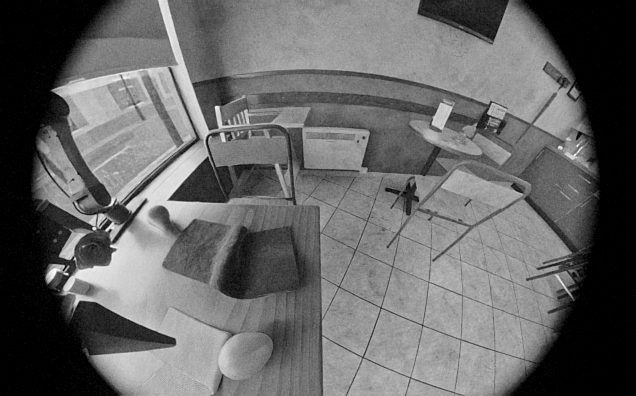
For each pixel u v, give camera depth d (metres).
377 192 1.466
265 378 0.130
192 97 0.762
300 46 0.792
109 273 0.187
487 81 0.769
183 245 0.260
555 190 0.931
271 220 0.336
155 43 0.408
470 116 1.019
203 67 0.761
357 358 0.541
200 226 0.307
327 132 1.183
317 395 0.117
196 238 0.282
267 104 1.093
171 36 0.481
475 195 0.495
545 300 0.494
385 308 0.724
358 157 1.358
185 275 0.218
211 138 0.993
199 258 0.244
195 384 0.105
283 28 0.704
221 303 0.201
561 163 0.846
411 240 1.059
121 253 0.227
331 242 1.066
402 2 0.541
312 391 0.121
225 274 0.205
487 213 1.231
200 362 0.128
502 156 0.782
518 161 1.287
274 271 0.236
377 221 1.204
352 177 1.637
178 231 0.295
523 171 1.380
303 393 0.118
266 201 0.759
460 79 0.819
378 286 0.825
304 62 0.871
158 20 0.369
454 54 0.702
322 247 1.036
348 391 0.427
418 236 1.082
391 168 1.548
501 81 0.731
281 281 0.224
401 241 1.058
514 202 0.411
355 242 1.065
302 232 0.315
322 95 1.033
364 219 1.221
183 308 0.182
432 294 0.748
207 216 0.335
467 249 0.953
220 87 0.962
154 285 0.198
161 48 0.449
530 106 0.785
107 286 0.167
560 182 0.867
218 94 0.989
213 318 0.181
